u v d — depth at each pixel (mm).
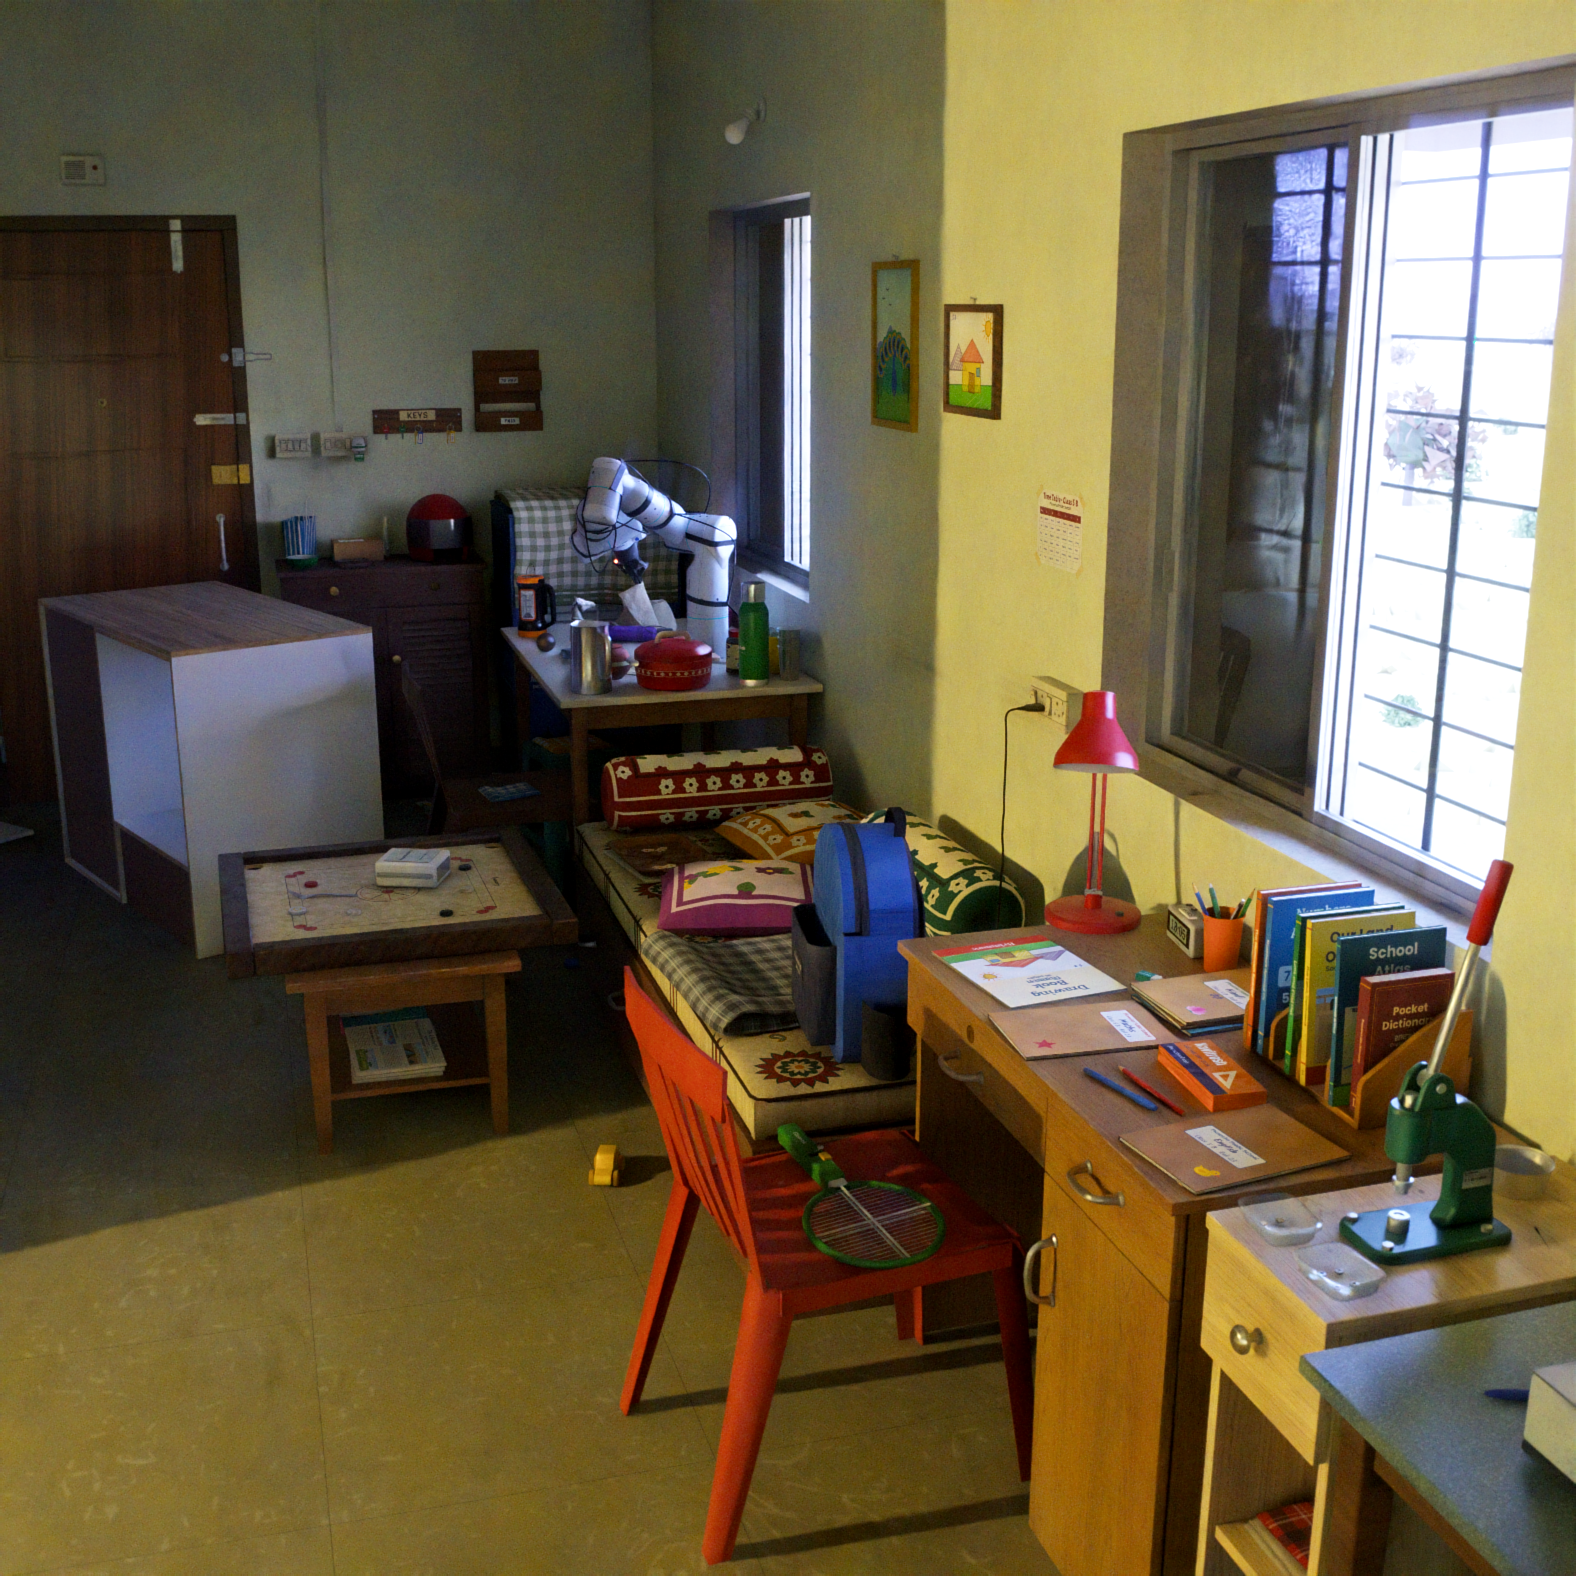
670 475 6882
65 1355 3185
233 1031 4627
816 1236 2736
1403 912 2474
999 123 3732
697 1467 2888
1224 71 2876
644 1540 2714
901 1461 2903
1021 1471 2844
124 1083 4314
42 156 6189
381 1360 3181
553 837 5616
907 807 4597
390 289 6629
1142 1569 2366
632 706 5051
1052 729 3714
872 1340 3247
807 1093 3211
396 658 6579
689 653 5033
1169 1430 2295
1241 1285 2078
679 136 6360
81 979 4980
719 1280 3450
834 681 5104
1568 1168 2240
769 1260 2693
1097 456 3423
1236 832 3032
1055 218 3515
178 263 6381
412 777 6737
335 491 6754
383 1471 2874
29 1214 3684
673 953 3696
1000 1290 2762
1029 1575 2635
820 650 5209
